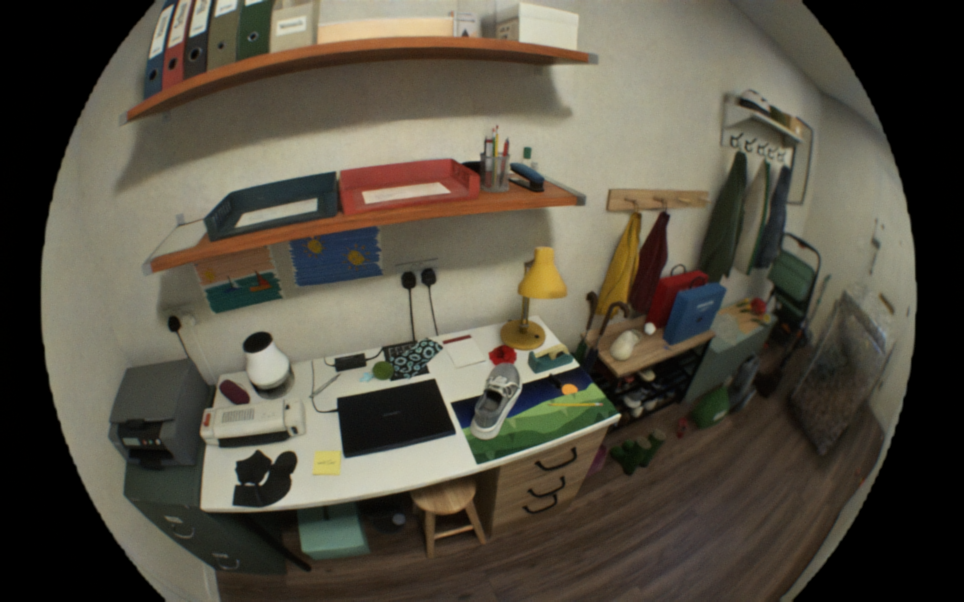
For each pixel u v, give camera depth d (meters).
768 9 0.742
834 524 0.724
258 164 0.846
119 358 0.832
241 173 0.837
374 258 1.135
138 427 0.655
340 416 0.956
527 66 0.969
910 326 0.823
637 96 1.141
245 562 0.893
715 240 1.584
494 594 1.076
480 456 0.894
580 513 1.403
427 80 0.903
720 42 1.093
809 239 2.264
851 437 1.310
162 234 0.797
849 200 1.666
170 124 0.650
